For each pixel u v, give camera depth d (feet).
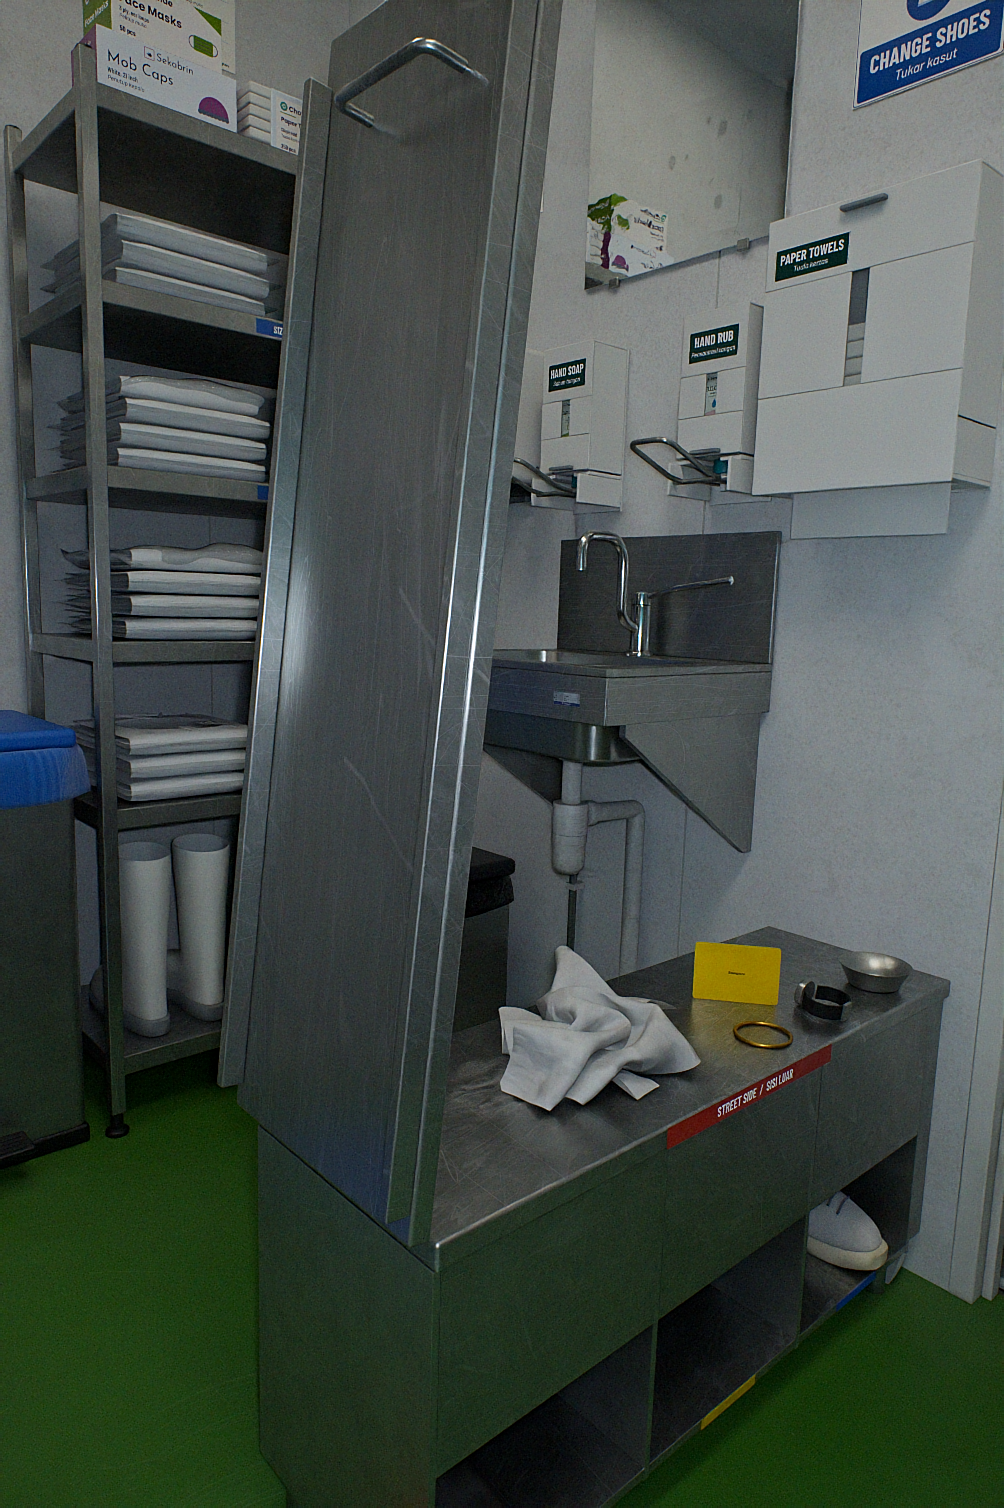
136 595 5.576
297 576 2.905
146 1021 5.866
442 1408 2.584
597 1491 3.184
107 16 5.012
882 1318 4.356
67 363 6.246
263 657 2.917
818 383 4.258
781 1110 3.564
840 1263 4.299
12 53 5.821
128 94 4.961
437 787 2.301
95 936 6.856
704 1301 4.076
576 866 5.196
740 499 5.019
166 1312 4.265
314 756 2.810
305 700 2.854
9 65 5.819
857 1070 3.926
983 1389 3.971
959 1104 4.437
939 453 3.897
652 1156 3.065
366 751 2.619
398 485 2.542
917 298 3.914
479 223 2.328
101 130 5.130
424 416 2.468
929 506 4.143
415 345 2.503
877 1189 4.572
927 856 4.458
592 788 5.982
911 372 3.955
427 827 2.300
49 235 6.081
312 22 7.023
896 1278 4.622
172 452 5.573
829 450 4.244
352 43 2.757
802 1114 3.672
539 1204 2.715
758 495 4.839
